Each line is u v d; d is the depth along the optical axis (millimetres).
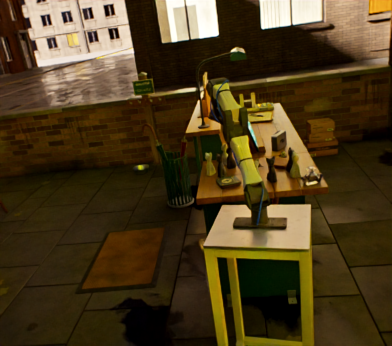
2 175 5640
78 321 2520
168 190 4002
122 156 5365
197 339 2225
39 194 4800
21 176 5594
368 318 2193
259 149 2122
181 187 4071
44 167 5532
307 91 4817
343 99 4818
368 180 3865
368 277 2518
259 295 2450
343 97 4808
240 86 4837
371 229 3035
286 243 1316
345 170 4174
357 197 3563
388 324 2133
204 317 2384
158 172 4941
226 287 2447
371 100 4795
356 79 4714
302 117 4948
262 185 1421
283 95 4861
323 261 2740
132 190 4493
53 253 3383
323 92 4806
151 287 2733
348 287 2454
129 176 4953
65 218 4030
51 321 2549
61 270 3109
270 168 1723
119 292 2737
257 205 1433
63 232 3733
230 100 1524
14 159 5523
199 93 2045
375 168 4114
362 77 4698
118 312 2540
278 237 1358
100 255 3216
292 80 4756
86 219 3935
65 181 5136
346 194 3650
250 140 2106
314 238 3029
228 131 1488
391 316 2184
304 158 1959
